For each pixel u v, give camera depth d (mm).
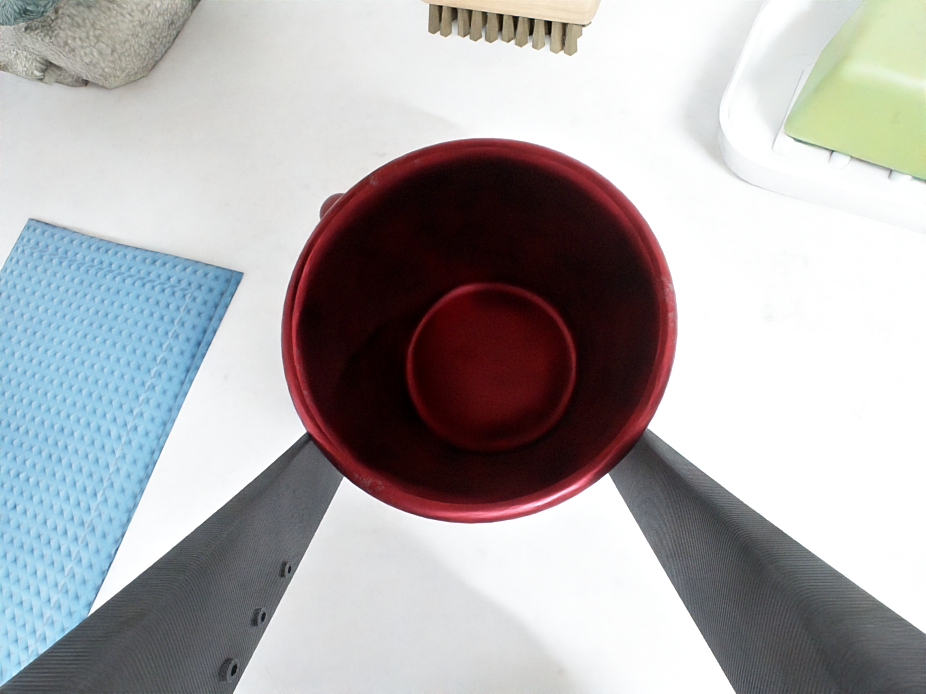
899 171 141
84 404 183
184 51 232
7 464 182
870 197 130
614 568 137
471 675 137
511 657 137
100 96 235
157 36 222
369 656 144
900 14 120
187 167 211
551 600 138
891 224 142
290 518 73
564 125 179
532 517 145
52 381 188
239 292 188
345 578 151
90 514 170
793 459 136
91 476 174
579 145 176
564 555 141
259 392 175
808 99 136
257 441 170
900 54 117
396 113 196
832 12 153
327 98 206
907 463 130
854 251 148
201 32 233
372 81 203
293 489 75
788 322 146
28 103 244
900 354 138
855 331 142
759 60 160
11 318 202
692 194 163
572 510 144
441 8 200
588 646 134
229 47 226
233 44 226
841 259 148
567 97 182
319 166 197
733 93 145
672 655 129
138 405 178
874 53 119
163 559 50
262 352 179
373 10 214
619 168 170
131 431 175
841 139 139
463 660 139
